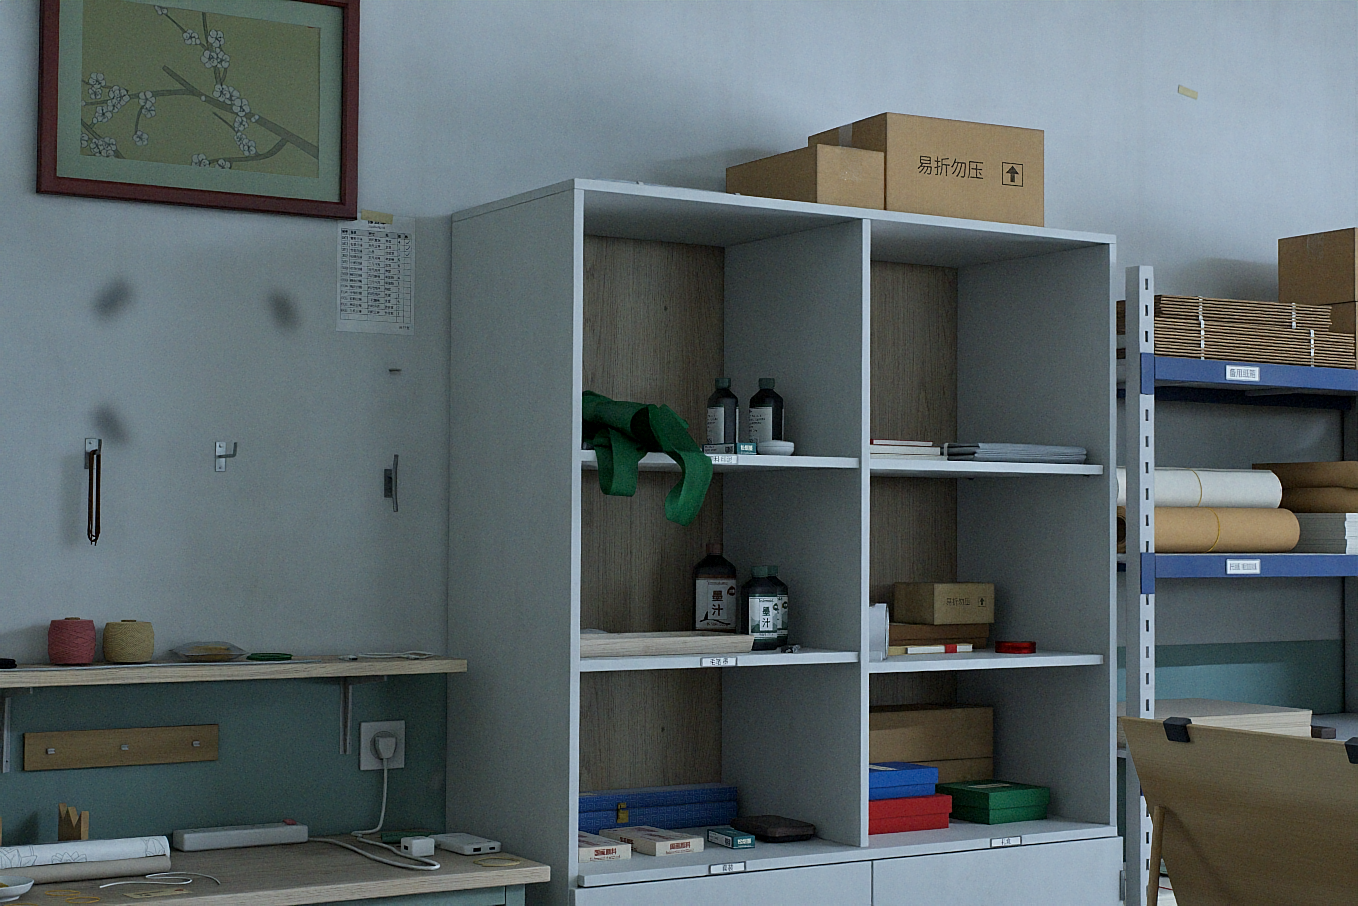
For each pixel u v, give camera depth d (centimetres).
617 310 393.1
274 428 357.9
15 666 324.4
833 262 374.7
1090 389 400.9
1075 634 402.9
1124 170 462.6
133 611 344.3
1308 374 420.0
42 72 336.9
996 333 425.0
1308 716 425.0
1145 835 393.8
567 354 337.6
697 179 404.1
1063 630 405.8
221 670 331.2
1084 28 457.6
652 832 363.4
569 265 337.7
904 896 365.4
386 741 363.9
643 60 398.5
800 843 367.7
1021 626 416.3
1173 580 467.0
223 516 352.8
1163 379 399.6
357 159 365.0
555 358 341.0
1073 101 455.3
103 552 342.0
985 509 426.6
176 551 348.4
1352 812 218.5
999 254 414.6
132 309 345.6
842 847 363.5
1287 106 490.3
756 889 349.4
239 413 354.8
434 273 374.4
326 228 363.9
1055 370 409.6
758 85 412.2
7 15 336.3
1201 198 474.8
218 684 351.4
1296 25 492.6
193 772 348.7
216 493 352.3
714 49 407.0
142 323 346.4
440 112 375.9
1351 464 438.0
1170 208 469.6
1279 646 483.8
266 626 356.2
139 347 346.1
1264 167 485.7
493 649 357.7
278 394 358.5
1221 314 419.8
